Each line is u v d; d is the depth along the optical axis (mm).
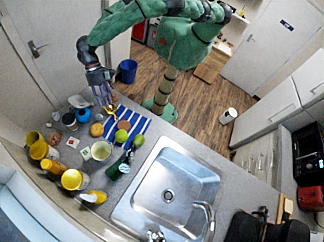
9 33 486
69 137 625
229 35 2059
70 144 605
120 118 742
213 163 732
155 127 765
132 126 735
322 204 533
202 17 479
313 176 674
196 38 682
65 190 504
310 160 726
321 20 1058
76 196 507
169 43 782
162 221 628
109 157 560
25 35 628
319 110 788
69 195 490
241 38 1973
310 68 894
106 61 1637
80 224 330
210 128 1985
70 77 1257
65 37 931
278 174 831
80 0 817
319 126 781
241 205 637
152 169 810
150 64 2399
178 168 847
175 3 359
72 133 639
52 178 511
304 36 1356
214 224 274
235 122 2066
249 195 675
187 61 805
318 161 654
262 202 665
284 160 870
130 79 1954
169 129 778
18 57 621
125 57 1882
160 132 756
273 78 2137
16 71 656
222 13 513
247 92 2686
